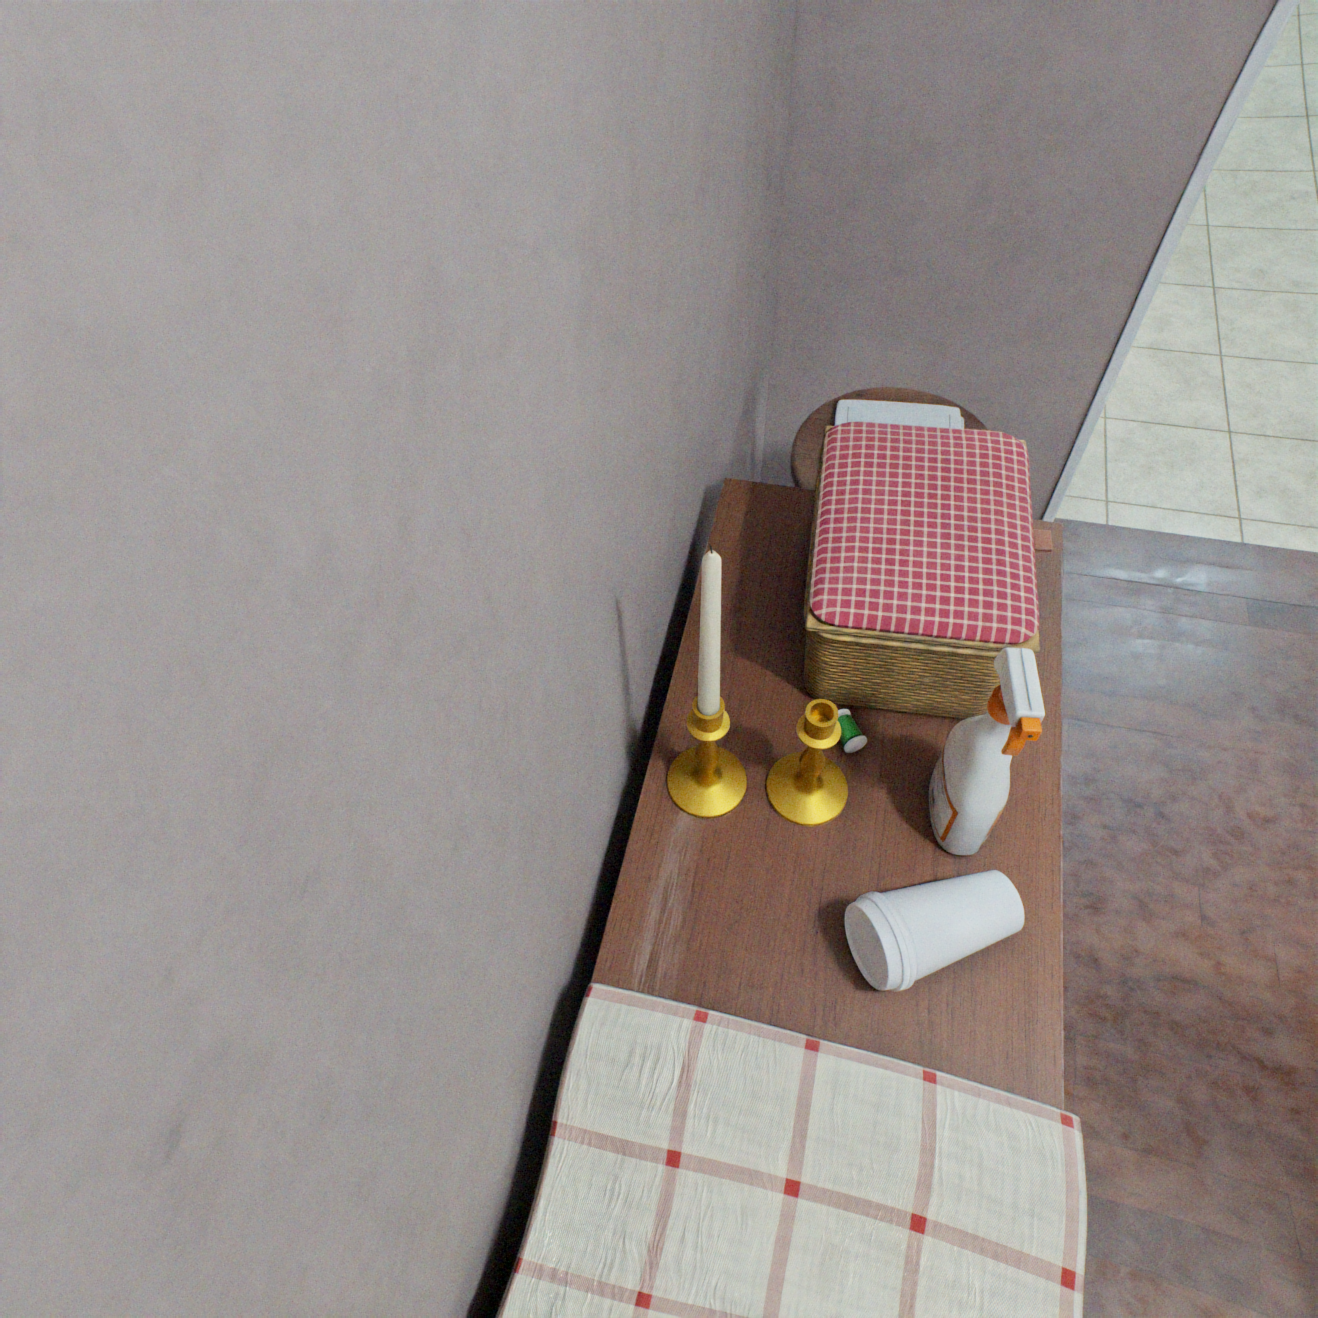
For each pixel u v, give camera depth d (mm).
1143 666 2189
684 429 1149
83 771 275
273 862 385
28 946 267
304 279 340
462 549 522
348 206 359
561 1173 866
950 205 1705
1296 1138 1665
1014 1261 802
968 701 1091
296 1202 462
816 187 1732
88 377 253
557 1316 784
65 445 250
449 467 487
